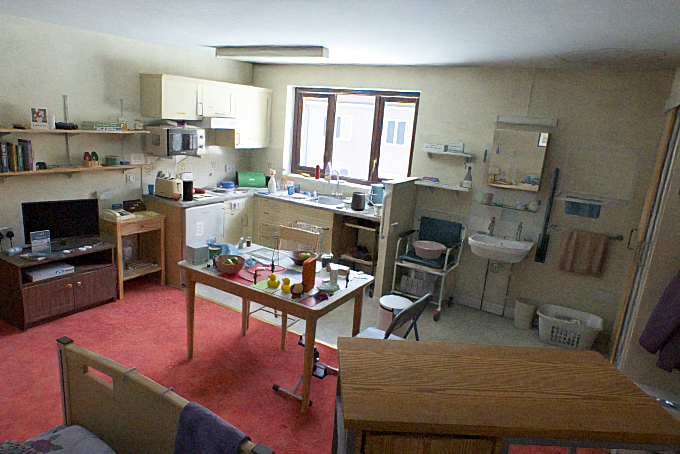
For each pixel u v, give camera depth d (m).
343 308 4.440
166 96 4.337
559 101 3.998
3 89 3.475
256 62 5.488
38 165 3.675
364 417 1.307
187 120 4.886
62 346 1.724
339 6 2.346
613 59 3.287
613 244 3.968
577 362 1.717
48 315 3.662
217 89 4.855
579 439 1.333
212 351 3.478
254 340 3.694
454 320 4.367
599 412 1.417
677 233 2.374
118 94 4.264
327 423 2.770
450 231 4.596
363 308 4.476
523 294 4.440
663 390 2.528
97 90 4.089
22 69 3.557
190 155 4.820
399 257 4.425
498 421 1.335
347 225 4.803
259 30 3.247
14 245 3.752
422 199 4.819
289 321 4.074
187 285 3.210
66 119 3.900
